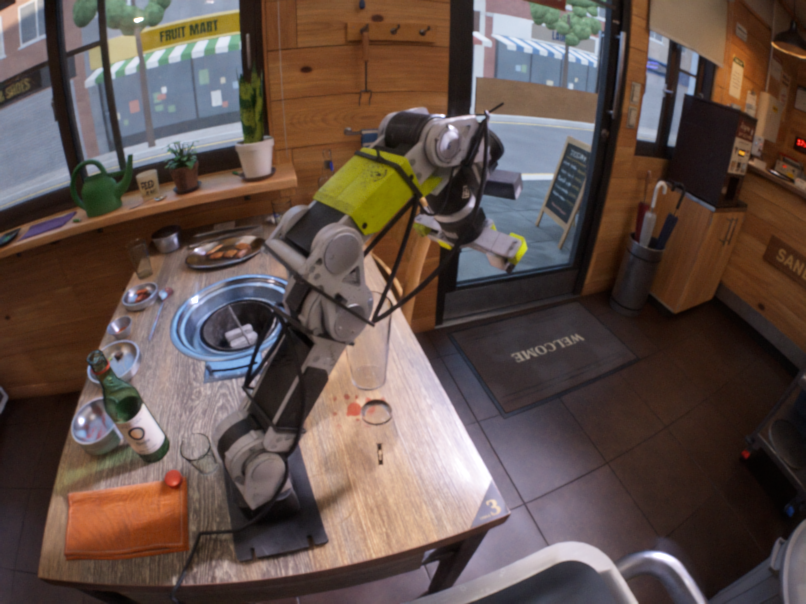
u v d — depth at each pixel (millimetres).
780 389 1373
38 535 806
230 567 379
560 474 1214
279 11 947
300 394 378
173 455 515
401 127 355
